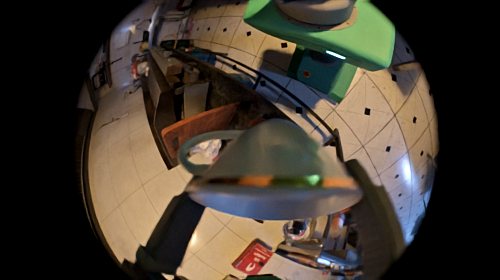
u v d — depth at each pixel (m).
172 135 0.246
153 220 0.371
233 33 0.744
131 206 0.307
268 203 0.089
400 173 0.317
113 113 0.453
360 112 0.535
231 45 0.855
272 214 0.084
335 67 0.376
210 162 0.864
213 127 0.442
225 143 0.654
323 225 0.871
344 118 0.652
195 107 0.496
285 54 0.666
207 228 0.541
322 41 0.106
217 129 0.503
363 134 0.582
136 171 0.475
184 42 1.035
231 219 0.654
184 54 0.486
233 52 0.901
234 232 0.597
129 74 0.705
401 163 0.306
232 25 0.675
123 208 0.241
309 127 0.891
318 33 0.095
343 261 0.239
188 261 0.306
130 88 0.767
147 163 0.570
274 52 0.703
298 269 0.461
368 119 0.505
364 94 0.448
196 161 0.811
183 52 0.523
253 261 0.427
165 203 0.500
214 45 0.955
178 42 0.943
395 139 0.341
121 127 0.508
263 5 0.092
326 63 0.384
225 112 0.392
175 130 0.240
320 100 0.717
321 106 0.736
